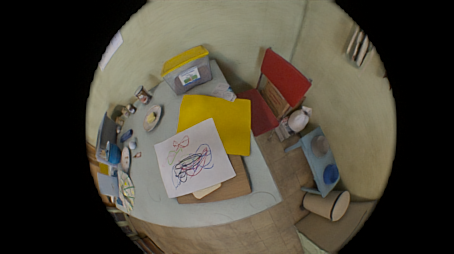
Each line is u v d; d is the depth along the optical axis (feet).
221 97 1.219
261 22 1.220
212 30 1.170
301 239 1.306
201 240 1.783
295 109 3.251
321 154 1.833
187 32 0.987
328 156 1.954
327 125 2.152
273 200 0.752
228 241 1.881
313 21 0.810
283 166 3.139
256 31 1.440
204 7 0.623
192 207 0.702
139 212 0.460
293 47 2.031
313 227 1.319
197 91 1.293
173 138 0.994
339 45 0.711
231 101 1.197
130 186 0.620
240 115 1.116
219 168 0.808
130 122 1.112
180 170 0.775
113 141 0.781
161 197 0.695
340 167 1.768
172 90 1.343
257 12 0.959
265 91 3.242
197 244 1.621
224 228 2.182
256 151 0.958
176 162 0.824
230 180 0.799
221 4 0.661
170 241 1.310
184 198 0.697
